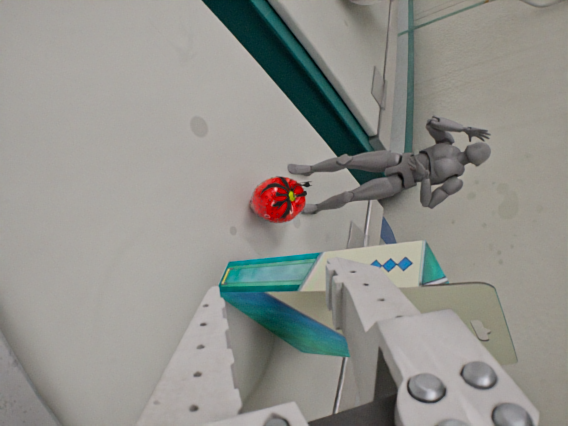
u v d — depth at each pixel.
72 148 0.153
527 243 0.377
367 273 0.112
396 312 0.088
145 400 0.160
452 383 0.052
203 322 0.093
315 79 0.362
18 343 0.122
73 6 0.158
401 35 0.728
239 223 0.228
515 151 0.448
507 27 0.578
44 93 0.144
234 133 0.237
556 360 0.294
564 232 0.353
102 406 0.143
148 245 0.177
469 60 0.599
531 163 0.423
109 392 0.147
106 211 0.162
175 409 0.063
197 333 0.088
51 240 0.140
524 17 0.562
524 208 0.401
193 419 0.060
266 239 0.246
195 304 0.193
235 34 0.349
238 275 0.199
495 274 0.385
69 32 0.156
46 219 0.140
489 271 0.392
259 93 0.264
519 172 0.429
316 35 0.352
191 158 0.206
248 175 0.242
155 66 0.195
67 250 0.145
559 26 0.497
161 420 0.060
